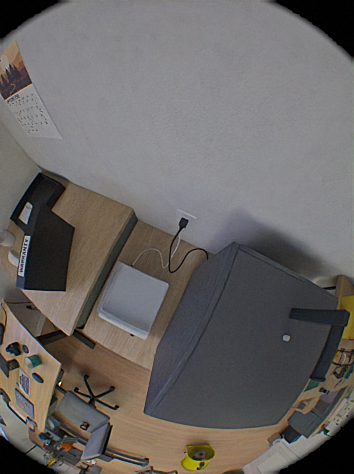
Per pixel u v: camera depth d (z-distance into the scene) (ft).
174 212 1.796
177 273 2.381
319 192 0.599
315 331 0.737
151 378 1.096
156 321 2.169
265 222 1.140
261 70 0.283
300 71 0.184
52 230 1.635
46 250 1.529
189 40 0.269
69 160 1.678
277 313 0.814
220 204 1.253
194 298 1.327
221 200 1.199
